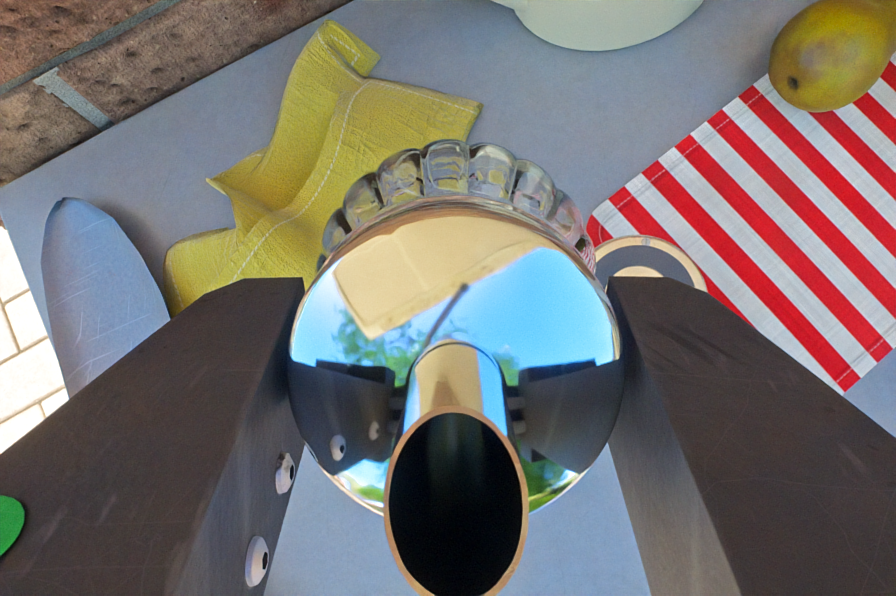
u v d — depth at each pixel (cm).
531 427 8.4
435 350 7.9
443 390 6.3
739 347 8.7
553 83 39.2
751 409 7.7
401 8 40.7
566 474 8.8
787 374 8.2
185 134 39.5
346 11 40.8
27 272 38.1
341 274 8.2
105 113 39.5
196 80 40.8
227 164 39.0
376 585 33.6
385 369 8.2
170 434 7.3
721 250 36.3
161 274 37.7
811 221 36.4
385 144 35.9
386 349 8.2
